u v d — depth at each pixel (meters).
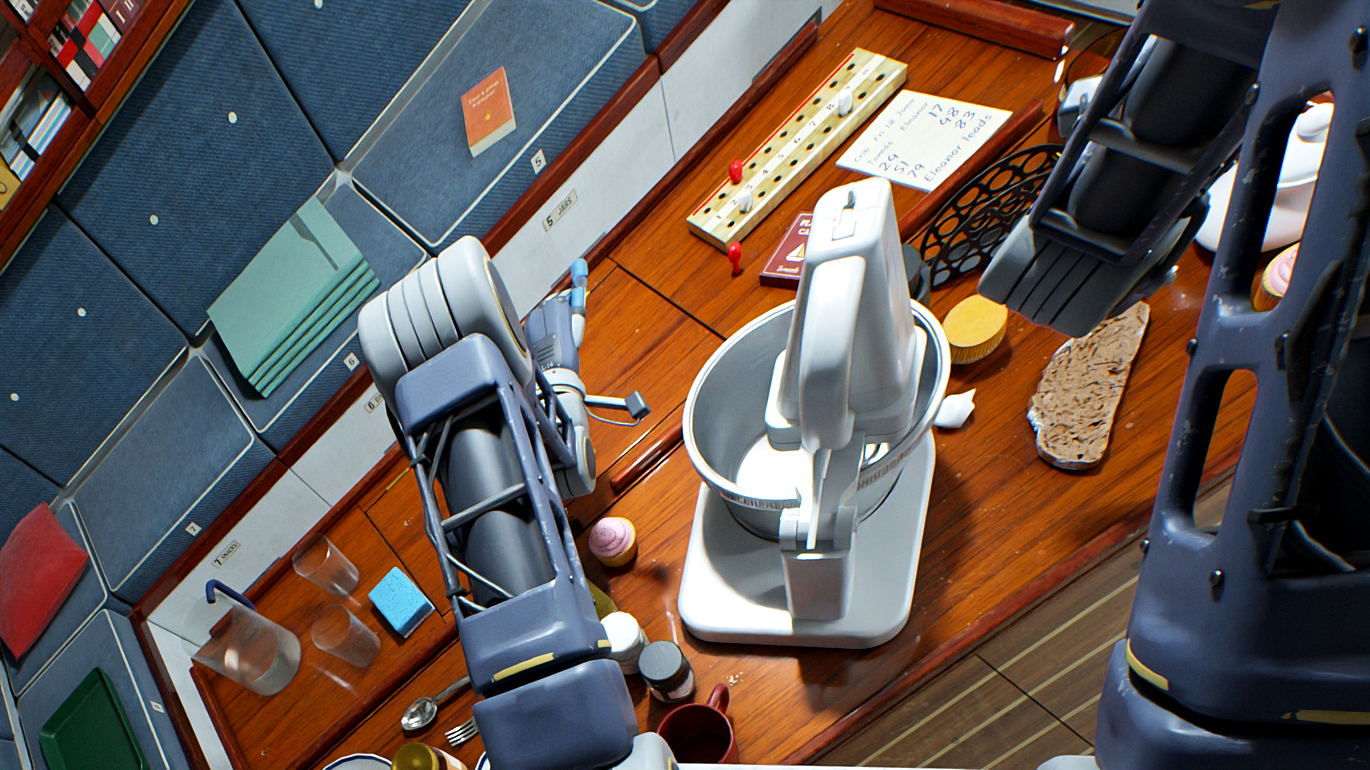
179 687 2.037
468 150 1.758
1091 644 1.306
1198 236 0.738
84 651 2.058
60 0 1.479
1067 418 0.765
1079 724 1.288
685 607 0.894
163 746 1.818
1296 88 0.216
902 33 0.973
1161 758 0.269
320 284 1.758
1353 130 0.196
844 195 0.548
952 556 0.798
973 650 0.768
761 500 0.742
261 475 1.970
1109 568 1.320
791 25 1.723
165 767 1.778
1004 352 0.821
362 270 1.751
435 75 1.885
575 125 1.681
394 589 1.141
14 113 1.702
